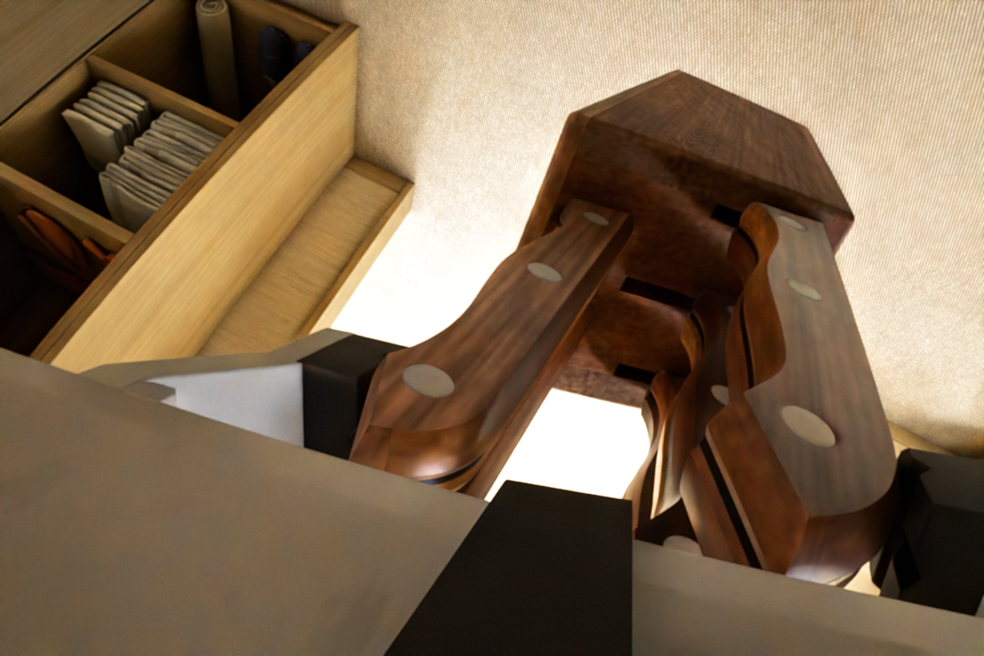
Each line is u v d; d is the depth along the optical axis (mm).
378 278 2731
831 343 97
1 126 1359
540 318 101
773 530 62
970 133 1292
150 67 1749
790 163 200
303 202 1971
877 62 1268
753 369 96
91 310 1212
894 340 1844
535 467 3629
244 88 2018
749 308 110
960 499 64
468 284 2504
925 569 65
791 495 62
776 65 1371
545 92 1681
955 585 64
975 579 63
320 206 2060
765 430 70
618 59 1521
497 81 1712
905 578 68
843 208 169
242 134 1483
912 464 73
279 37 1751
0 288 1576
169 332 1545
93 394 51
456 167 2032
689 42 1414
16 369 54
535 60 1615
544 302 106
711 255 171
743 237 157
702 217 166
